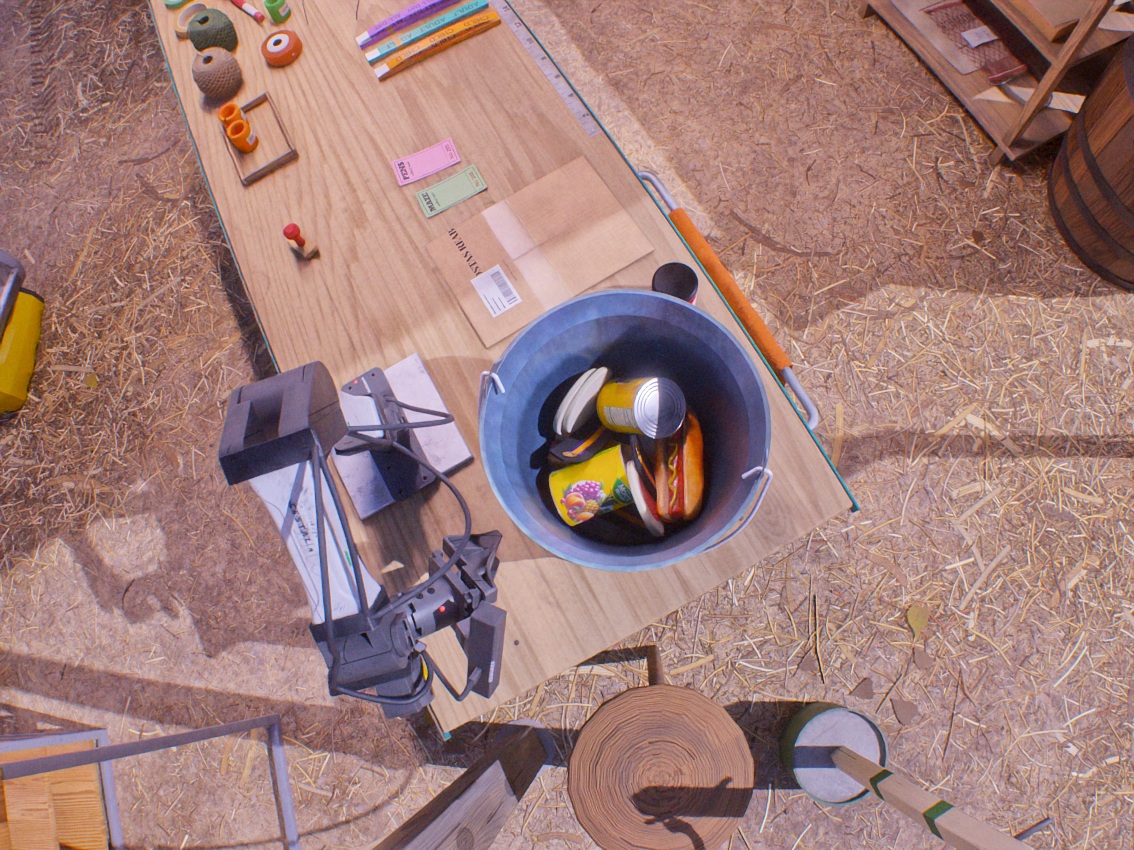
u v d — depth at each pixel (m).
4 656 1.887
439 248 1.171
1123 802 1.495
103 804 1.746
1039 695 1.601
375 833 1.677
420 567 1.042
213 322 2.099
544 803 1.664
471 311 1.135
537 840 1.641
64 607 1.910
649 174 1.262
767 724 1.663
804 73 2.133
